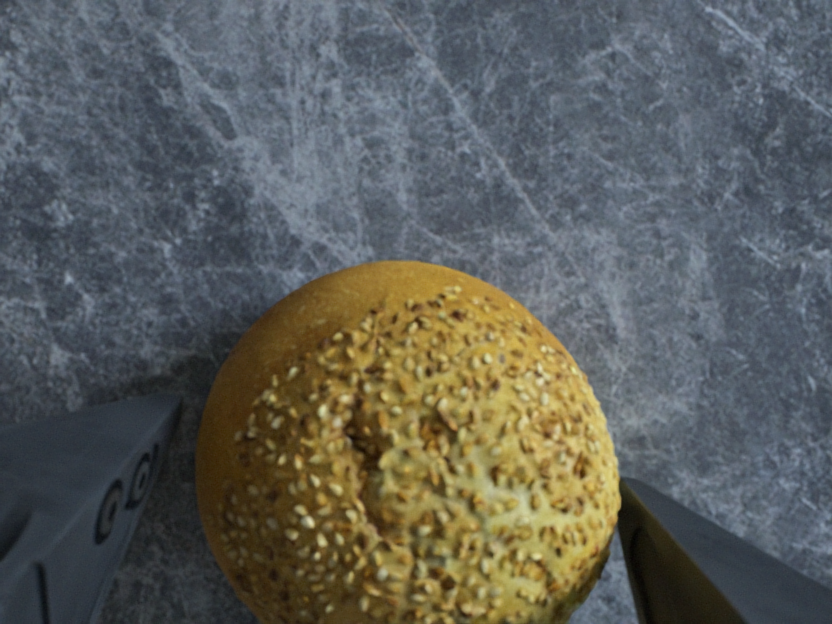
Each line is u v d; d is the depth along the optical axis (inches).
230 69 5.35
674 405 5.20
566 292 5.25
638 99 5.41
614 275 5.28
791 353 5.26
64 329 5.13
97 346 5.13
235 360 4.33
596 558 4.11
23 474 3.01
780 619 3.28
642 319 5.25
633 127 5.38
